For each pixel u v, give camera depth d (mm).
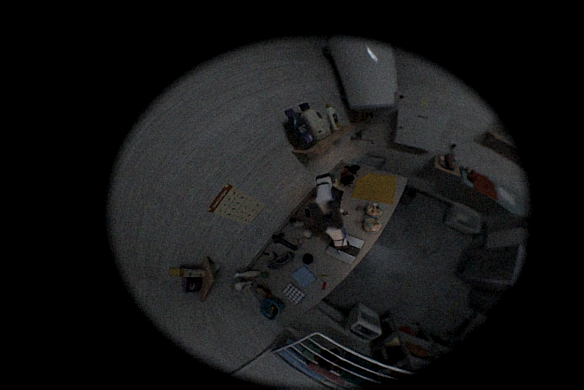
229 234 553
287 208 853
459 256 718
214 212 426
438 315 435
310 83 295
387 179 776
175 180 214
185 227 315
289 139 521
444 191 985
